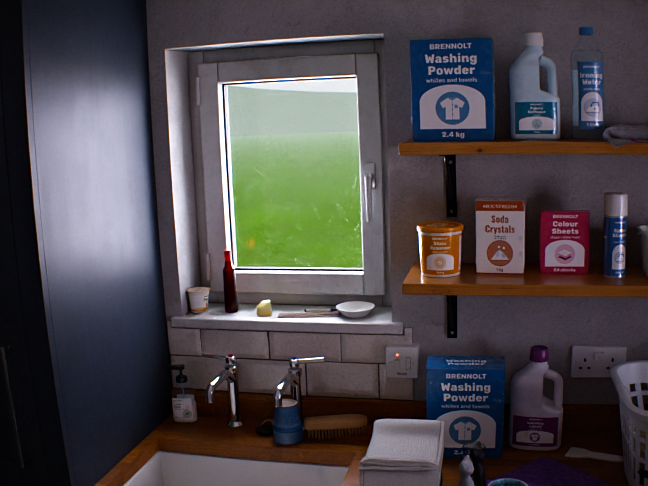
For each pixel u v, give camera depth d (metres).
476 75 1.692
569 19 1.771
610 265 1.719
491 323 1.971
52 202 1.606
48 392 1.623
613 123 1.797
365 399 2.085
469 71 1.694
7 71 1.491
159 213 2.127
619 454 1.789
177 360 2.196
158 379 2.132
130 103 1.949
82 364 1.730
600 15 1.750
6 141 1.523
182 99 2.154
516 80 1.700
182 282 2.176
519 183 1.883
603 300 1.889
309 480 1.956
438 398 1.829
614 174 1.821
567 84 1.805
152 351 2.096
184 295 2.190
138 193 2.009
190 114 2.213
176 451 2.040
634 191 1.817
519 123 1.717
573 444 1.871
